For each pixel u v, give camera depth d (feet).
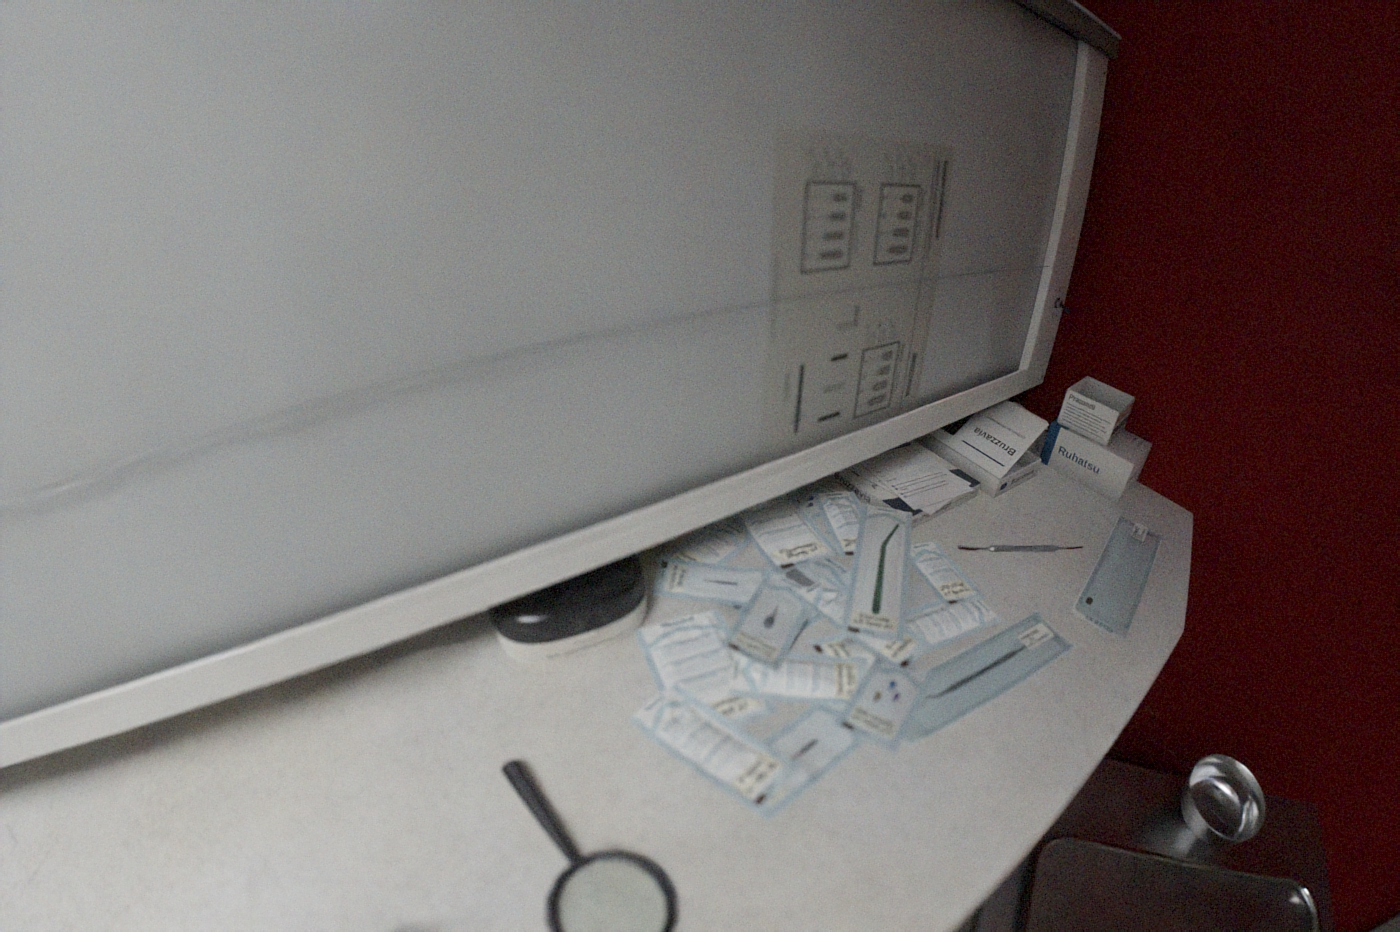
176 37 0.533
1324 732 1.677
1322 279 1.475
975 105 1.542
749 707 1.484
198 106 0.611
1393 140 1.016
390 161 0.842
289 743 1.272
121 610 0.844
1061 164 1.970
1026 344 2.418
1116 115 2.017
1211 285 1.923
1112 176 2.155
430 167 0.887
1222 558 2.148
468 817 1.183
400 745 1.329
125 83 0.517
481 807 1.210
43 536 0.691
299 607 1.107
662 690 1.541
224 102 0.634
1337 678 1.630
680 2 0.960
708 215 1.249
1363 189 1.201
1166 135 1.858
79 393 0.667
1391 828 1.260
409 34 0.748
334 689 1.451
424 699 1.465
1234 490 2.045
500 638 1.595
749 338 1.489
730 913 1.024
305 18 0.640
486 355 1.121
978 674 1.550
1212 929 1.033
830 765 1.329
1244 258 1.752
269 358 0.871
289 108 0.702
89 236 0.586
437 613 1.280
